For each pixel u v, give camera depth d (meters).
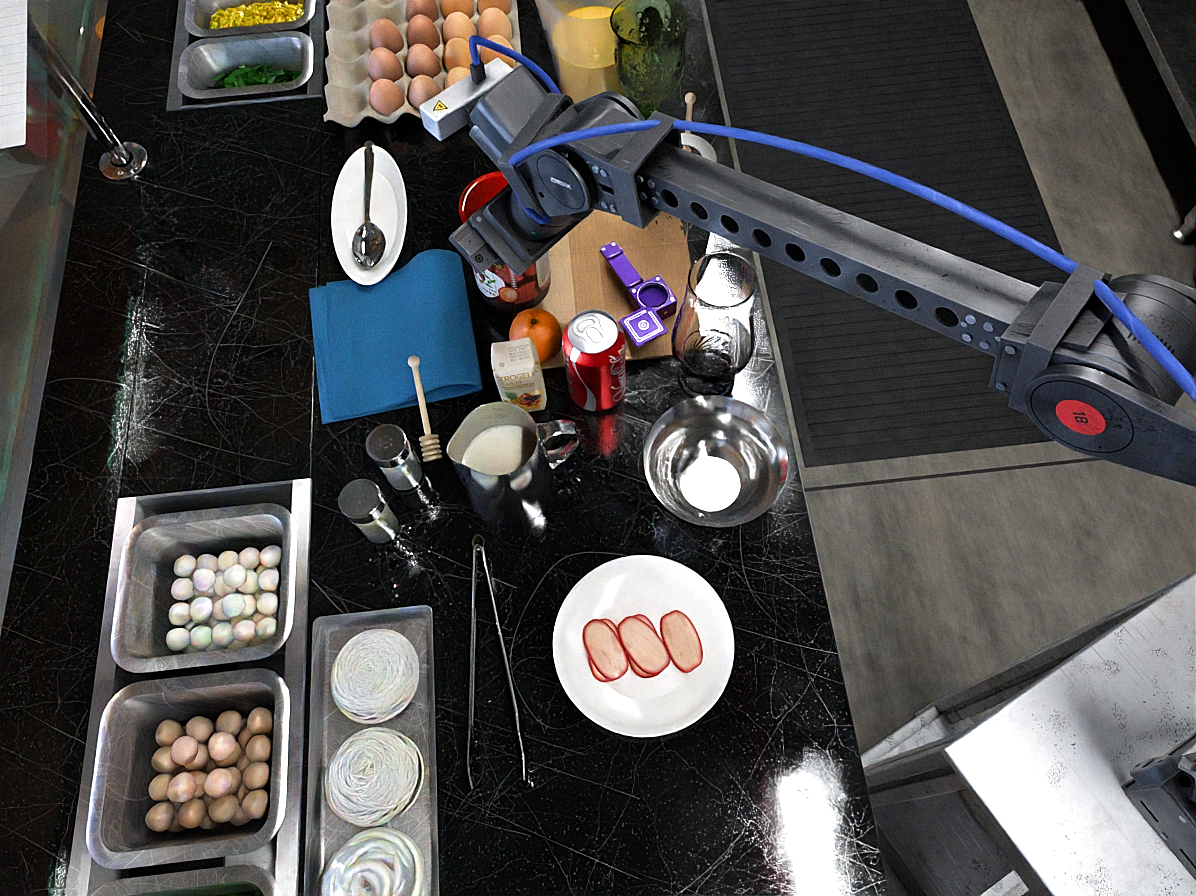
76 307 1.044
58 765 0.835
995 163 2.219
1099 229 2.135
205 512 0.929
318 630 0.867
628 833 0.796
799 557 0.896
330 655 0.868
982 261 2.102
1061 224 2.144
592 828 0.799
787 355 2.016
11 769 0.835
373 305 1.026
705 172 0.631
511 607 0.883
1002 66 2.355
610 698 0.836
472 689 0.841
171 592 0.939
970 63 2.356
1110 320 0.478
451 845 0.797
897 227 2.149
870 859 0.783
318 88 1.172
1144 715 0.834
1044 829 0.797
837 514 1.861
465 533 0.916
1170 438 0.454
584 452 0.950
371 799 0.786
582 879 0.782
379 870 0.759
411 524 0.922
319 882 0.785
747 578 0.888
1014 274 2.087
